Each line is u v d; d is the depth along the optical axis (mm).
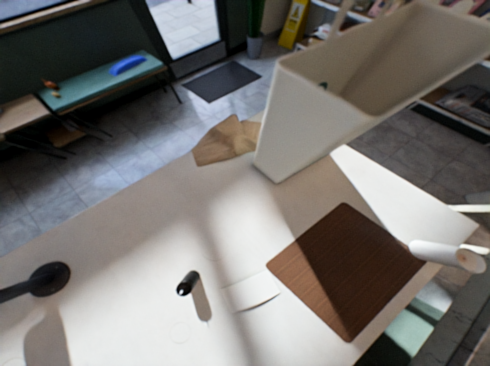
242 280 290
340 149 388
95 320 273
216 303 278
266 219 330
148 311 276
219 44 1713
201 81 1761
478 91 1300
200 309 276
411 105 1524
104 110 1591
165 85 1745
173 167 378
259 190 353
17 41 957
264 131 206
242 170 372
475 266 241
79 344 261
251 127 413
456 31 140
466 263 243
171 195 353
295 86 117
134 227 329
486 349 241
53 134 1348
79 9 985
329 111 112
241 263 301
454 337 266
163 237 320
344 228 318
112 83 1143
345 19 1513
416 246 292
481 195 1134
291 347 255
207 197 350
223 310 275
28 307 281
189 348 257
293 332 262
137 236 322
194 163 381
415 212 329
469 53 143
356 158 378
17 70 1052
